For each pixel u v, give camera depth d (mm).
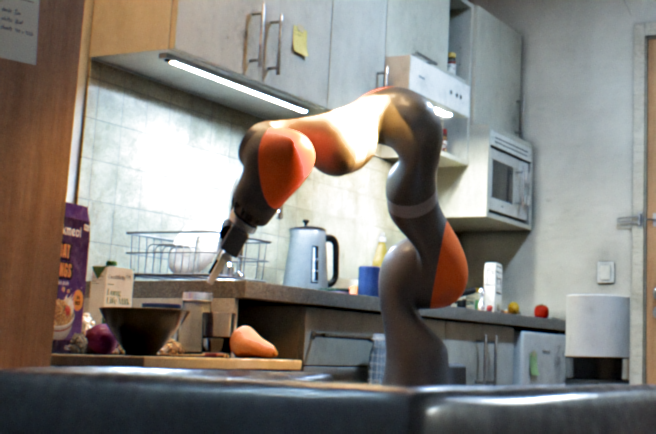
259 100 3690
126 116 3323
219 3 3285
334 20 3852
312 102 3708
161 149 3455
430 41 4499
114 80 3284
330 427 973
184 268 3212
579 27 5276
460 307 4107
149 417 1078
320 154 2625
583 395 1222
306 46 3684
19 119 2225
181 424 1056
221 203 3708
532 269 5162
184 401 1063
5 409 1181
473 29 4920
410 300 2987
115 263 2884
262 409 1014
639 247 4971
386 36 4176
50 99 2300
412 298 2986
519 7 5414
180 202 3524
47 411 1149
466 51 4887
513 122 5231
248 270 3825
